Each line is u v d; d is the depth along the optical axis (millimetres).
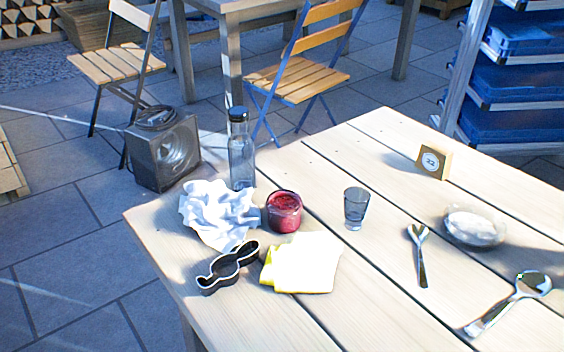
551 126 1990
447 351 632
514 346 639
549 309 694
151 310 1587
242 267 752
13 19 3393
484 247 787
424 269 743
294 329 657
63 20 3470
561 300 702
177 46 2604
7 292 1665
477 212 860
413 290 713
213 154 2367
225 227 820
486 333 654
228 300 699
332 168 976
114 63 2167
